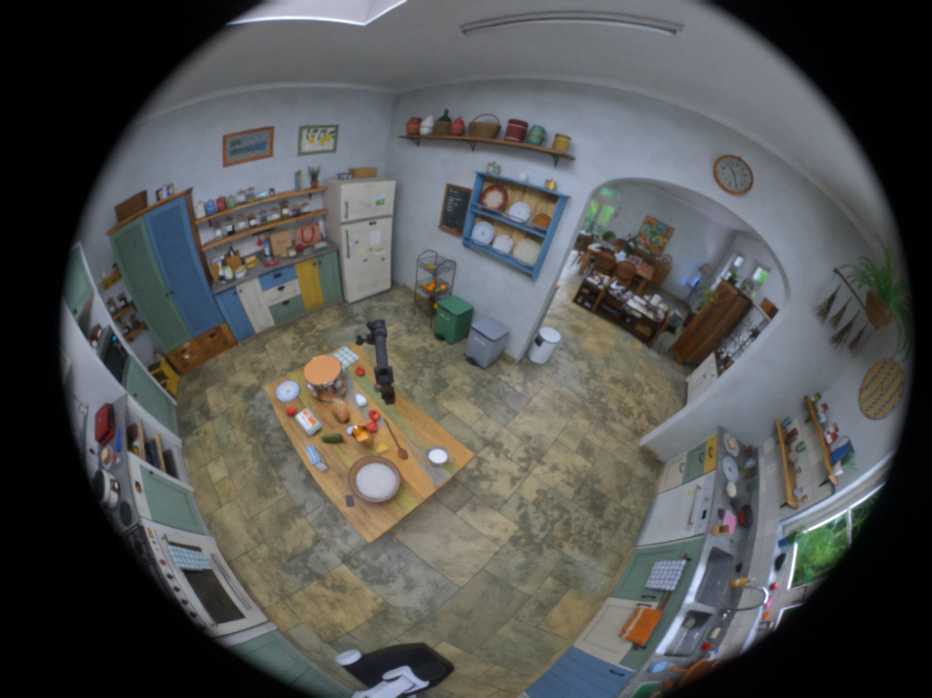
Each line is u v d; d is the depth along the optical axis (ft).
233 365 6.171
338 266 9.173
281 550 2.848
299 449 3.252
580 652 1.568
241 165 4.164
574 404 8.565
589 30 1.286
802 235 2.048
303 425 3.422
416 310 10.863
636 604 2.249
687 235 18.074
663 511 4.681
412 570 3.611
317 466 2.902
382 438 3.919
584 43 1.742
